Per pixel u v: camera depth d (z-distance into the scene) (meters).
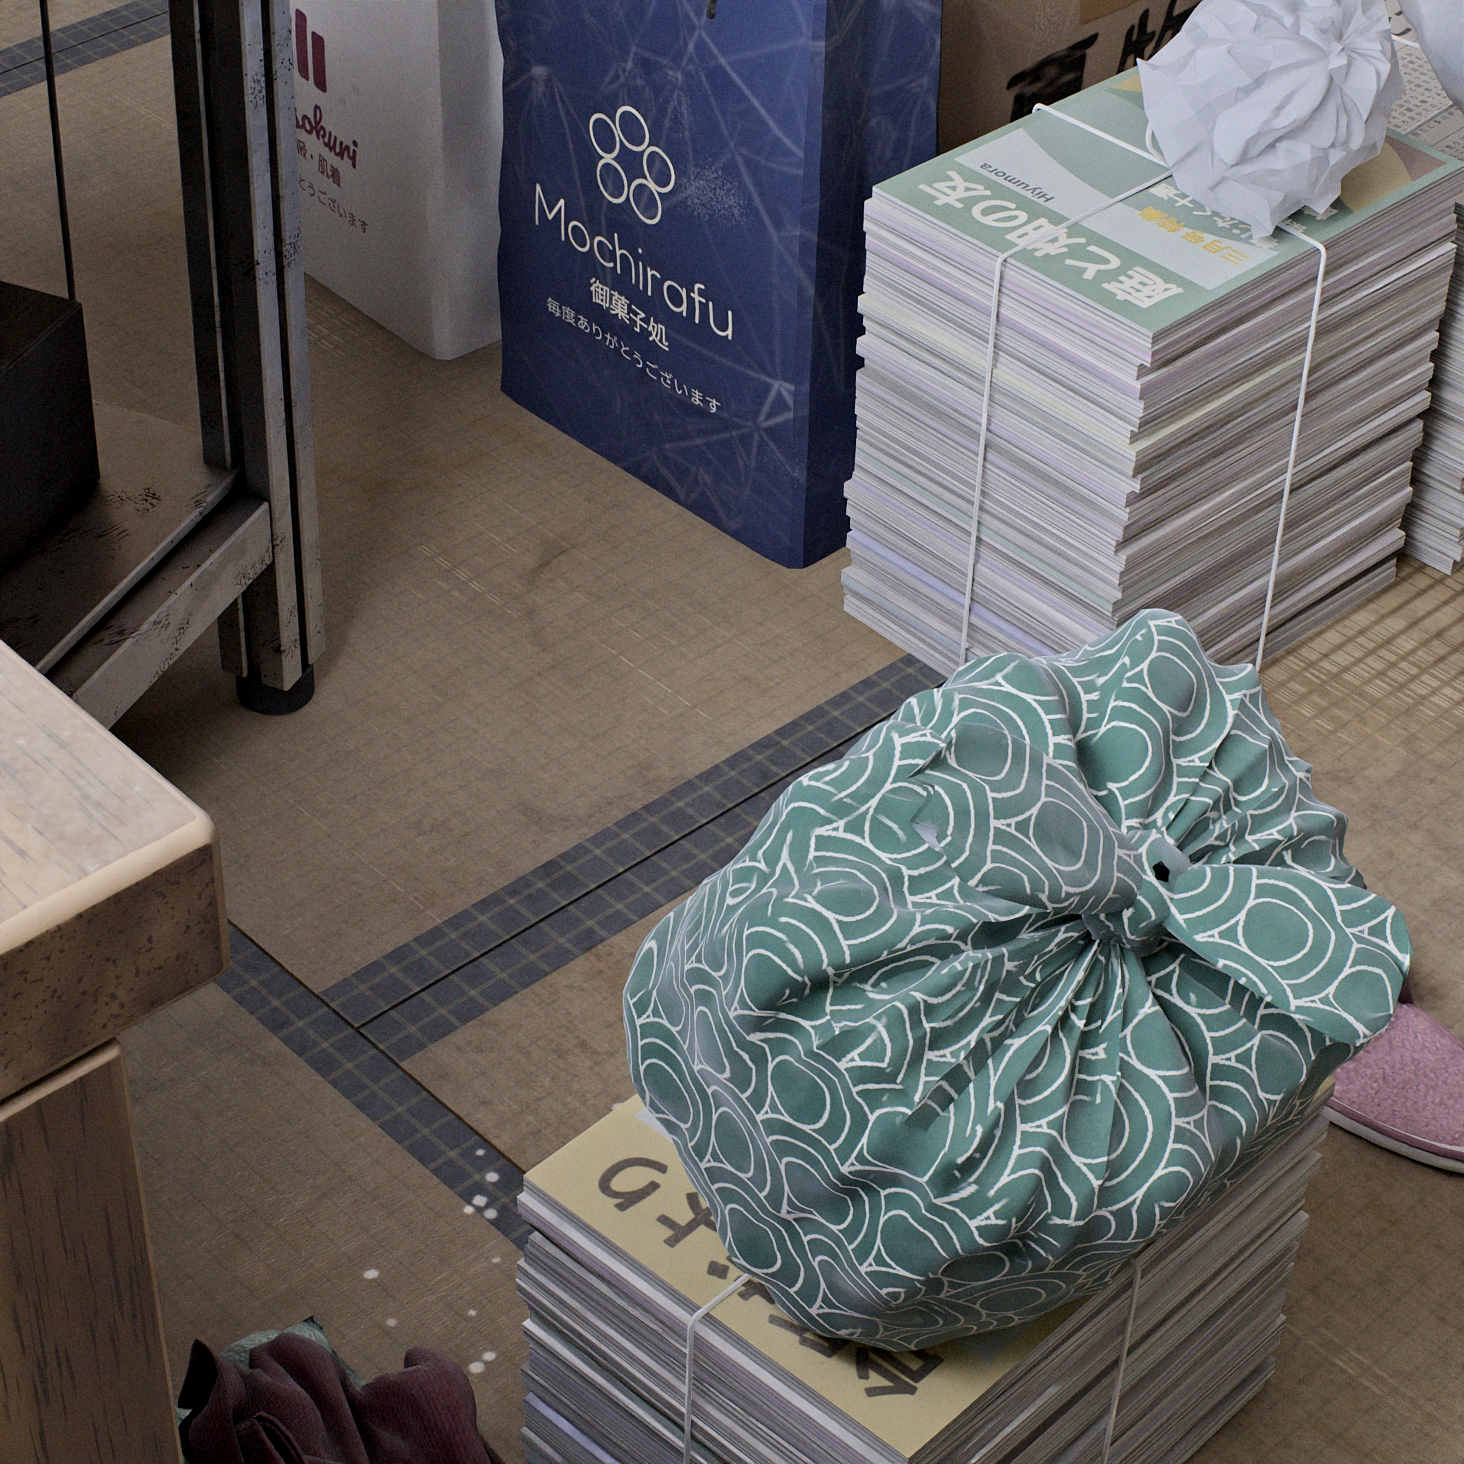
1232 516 1.572
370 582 1.707
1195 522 1.550
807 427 1.670
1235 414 1.529
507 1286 1.326
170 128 2.096
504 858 1.537
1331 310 1.546
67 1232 0.448
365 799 1.568
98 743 0.441
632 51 1.622
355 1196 1.363
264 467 1.513
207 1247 1.337
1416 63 1.750
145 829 0.427
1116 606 1.537
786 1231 1.026
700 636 1.679
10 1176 0.434
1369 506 1.676
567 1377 1.179
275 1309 1.312
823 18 1.523
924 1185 0.965
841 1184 0.985
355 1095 1.410
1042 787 0.955
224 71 1.384
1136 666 1.038
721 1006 0.994
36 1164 0.436
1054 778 0.961
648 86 1.623
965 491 1.585
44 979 0.419
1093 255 1.491
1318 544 1.654
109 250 1.971
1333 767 1.610
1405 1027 1.443
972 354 1.536
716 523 1.753
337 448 1.805
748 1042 0.990
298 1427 1.095
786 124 1.562
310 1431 1.091
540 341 1.801
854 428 1.700
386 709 1.623
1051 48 1.756
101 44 2.189
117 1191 0.452
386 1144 1.387
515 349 1.825
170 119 2.106
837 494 1.717
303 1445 1.090
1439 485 1.725
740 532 1.741
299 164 1.902
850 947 0.961
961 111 1.727
